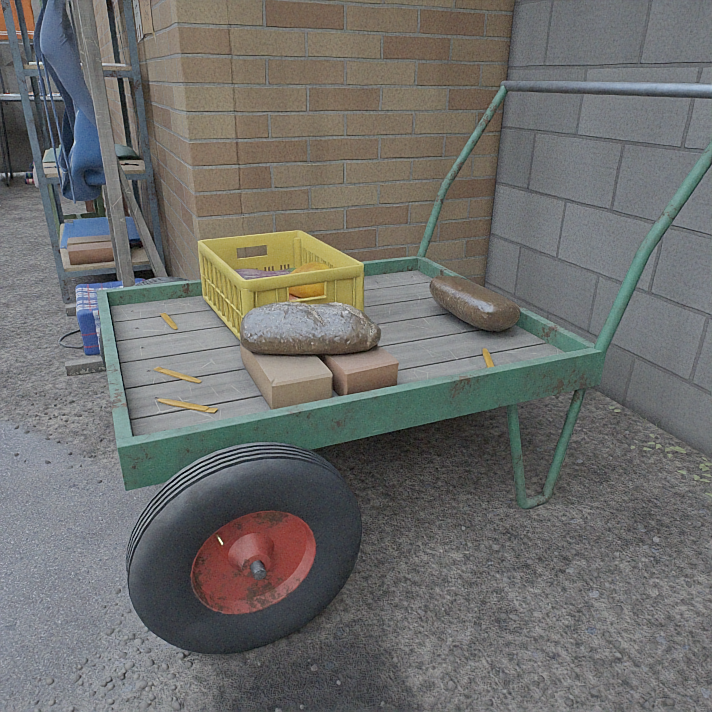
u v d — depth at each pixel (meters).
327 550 1.047
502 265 2.378
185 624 0.981
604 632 1.129
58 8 1.858
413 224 2.261
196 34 1.732
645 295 1.771
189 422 1.086
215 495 0.904
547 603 1.187
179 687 1.017
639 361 1.831
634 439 1.738
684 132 1.574
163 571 0.921
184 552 0.925
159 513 0.900
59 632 1.116
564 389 1.298
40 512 1.424
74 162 1.995
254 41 1.799
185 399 1.163
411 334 1.473
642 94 1.408
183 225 2.247
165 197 2.632
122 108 3.380
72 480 1.534
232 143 1.889
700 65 1.505
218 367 1.293
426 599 1.190
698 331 1.630
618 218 1.817
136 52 2.455
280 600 1.061
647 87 1.388
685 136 1.573
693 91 1.286
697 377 1.656
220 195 1.938
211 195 1.927
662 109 1.622
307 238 1.669
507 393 1.234
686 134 1.570
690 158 1.570
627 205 1.778
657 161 1.662
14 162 6.014
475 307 1.427
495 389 1.216
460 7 2.006
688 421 1.705
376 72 1.980
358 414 1.102
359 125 2.028
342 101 1.974
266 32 1.803
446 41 2.033
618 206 1.809
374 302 1.681
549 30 1.950
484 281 2.502
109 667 1.051
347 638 1.112
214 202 1.939
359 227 2.177
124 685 1.024
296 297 1.565
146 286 1.659
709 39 1.474
